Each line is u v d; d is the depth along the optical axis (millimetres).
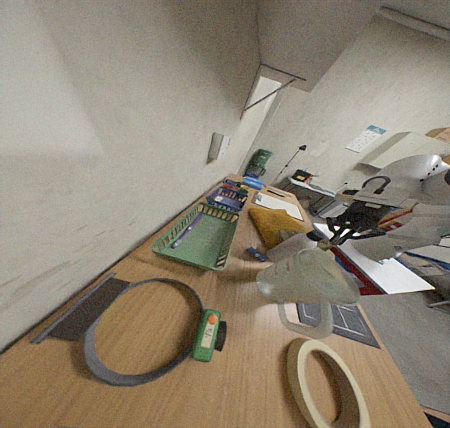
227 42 201
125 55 103
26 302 136
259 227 436
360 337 239
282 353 190
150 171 199
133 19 96
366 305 1201
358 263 514
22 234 105
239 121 487
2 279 108
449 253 1769
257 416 140
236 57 244
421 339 1070
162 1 106
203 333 161
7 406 110
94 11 80
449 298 1592
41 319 164
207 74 198
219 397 143
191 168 326
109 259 224
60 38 74
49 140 90
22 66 68
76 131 100
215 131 338
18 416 108
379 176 301
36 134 84
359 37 1382
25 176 90
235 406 141
